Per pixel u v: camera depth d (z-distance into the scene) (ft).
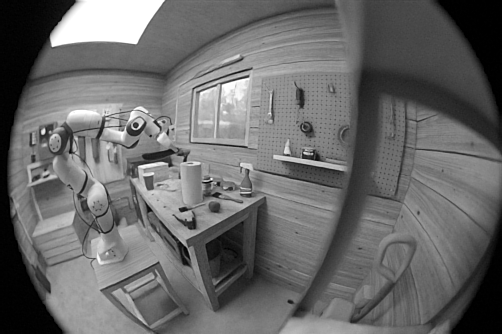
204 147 4.225
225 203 2.765
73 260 1.580
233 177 3.754
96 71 2.326
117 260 1.359
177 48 3.397
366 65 0.311
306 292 0.649
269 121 2.811
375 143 0.392
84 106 2.463
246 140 3.432
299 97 2.286
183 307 2.148
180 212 2.239
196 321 2.131
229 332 2.003
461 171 0.360
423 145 1.171
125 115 4.416
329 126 2.213
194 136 4.697
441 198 0.666
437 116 0.721
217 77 3.492
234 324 2.253
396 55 0.181
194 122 4.558
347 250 0.501
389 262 1.475
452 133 0.474
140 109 1.659
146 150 5.778
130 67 3.564
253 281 3.744
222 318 2.383
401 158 1.581
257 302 2.993
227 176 3.872
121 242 1.589
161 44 2.865
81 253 2.084
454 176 0.471
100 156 3.731
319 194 2.610
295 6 1.713
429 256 0.589
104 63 2.288
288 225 3.105
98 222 1.216
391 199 1.824
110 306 1.306
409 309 0.420
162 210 2.197
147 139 5.701
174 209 2.302
